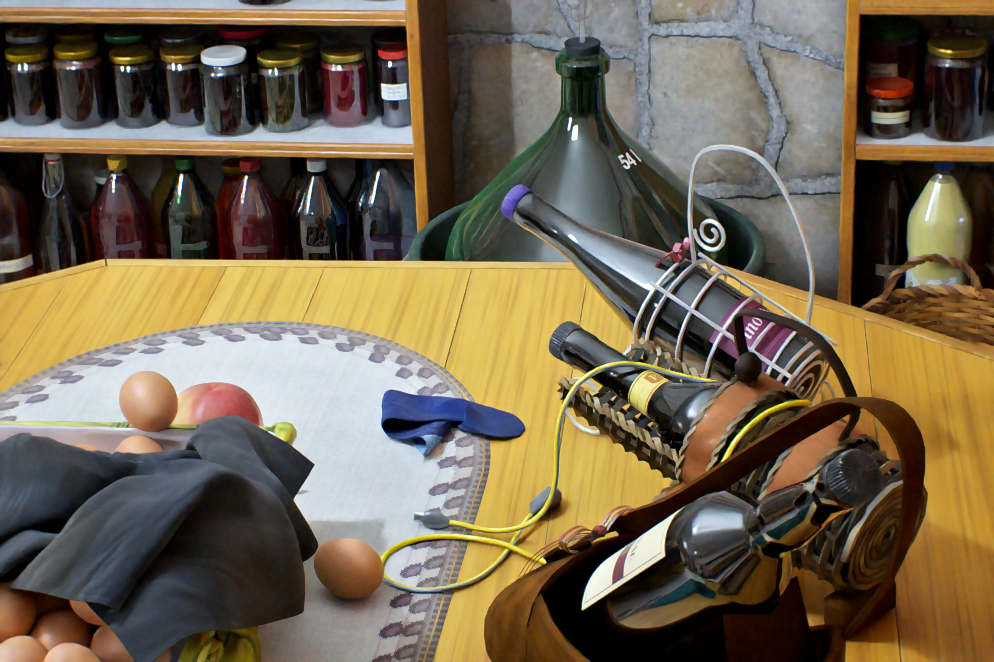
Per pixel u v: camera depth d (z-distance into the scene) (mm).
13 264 3693
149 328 2153
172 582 1489
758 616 1408
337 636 1654
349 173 3755
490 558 1749
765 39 3554
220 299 2208
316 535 1787
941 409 1944
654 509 1539
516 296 2189
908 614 1656
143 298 2217
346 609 1687
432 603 1690
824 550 1584
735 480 1501
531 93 3649
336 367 2059
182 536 1530
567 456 1893
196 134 3527
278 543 1547
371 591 1686
